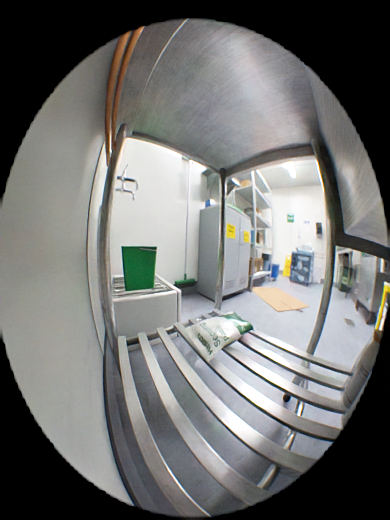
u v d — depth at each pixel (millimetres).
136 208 977
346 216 78
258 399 150
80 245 203
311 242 2225
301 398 99
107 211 253
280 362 224
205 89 140
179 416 138
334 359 203
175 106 198
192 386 206
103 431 74
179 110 214
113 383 308
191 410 290
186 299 1322
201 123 265
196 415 271
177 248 1303
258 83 76
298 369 173
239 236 1309
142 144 870
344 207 80
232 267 1276
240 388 189
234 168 492
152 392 340
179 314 691
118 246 922
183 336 381
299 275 2015
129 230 968
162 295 612
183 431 110
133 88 102
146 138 310
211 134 311
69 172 88
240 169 464
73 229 153
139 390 332
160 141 345
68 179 91
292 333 621
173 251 1277
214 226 1227
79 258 198
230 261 1240
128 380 188
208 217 1299
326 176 126
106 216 253
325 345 347
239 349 598
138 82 90
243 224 1348
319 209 1814
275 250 3381
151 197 1049
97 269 409
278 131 193
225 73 81
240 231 1253
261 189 2061
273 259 3464
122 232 929
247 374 424
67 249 131
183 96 165
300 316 806
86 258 256
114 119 140
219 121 247
